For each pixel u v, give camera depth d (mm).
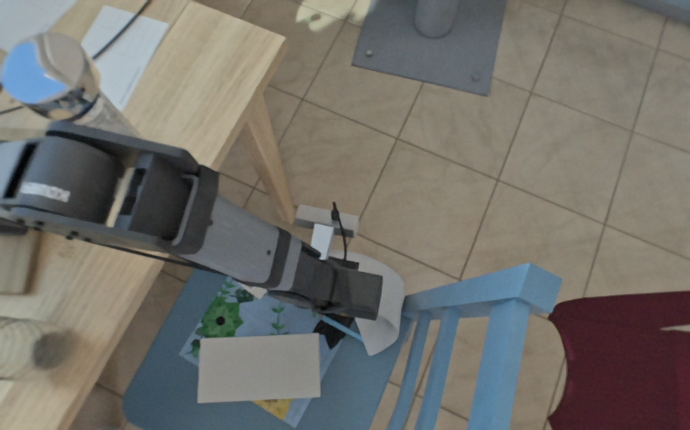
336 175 1400
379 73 1506
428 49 1518
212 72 637
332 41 1543
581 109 1464
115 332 538
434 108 1467
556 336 1258
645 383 1215
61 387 516
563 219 1356
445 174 1400
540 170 1403
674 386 1208
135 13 667
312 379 791
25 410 509
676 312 1270
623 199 1374
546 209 1366
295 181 1395
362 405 781
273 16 1574
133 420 774
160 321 1274
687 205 1368
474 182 1392
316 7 1585
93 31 657
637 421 1186
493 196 1379
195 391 787
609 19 1565
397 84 1493
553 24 1560
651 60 1517
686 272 1308
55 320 538
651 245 1332
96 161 351
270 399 783
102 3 672
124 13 666
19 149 362
